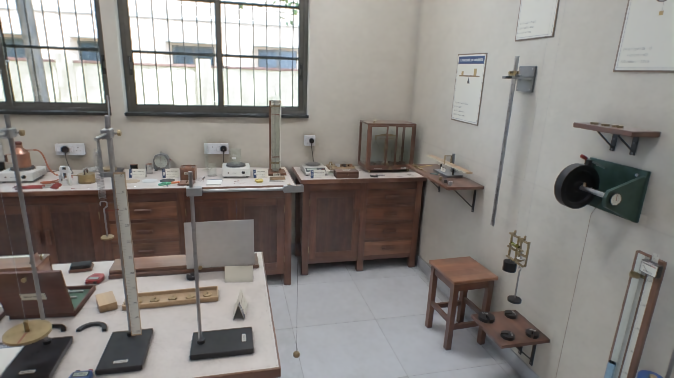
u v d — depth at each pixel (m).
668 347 1.635
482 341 2.772
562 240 2.154
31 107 3.313
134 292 1.265
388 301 3.265
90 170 3.317
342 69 3.689
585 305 2.022
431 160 3.570
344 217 3.577
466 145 3.022
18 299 1.458
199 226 1.851
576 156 2.049
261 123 3.658
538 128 2.300
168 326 1.500
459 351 2.701
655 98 1.657
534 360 2.386
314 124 3.767
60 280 1.442
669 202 1.615
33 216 2.868
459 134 3.112
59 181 2.967
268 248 3.336
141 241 3.082
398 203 3.657
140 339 1.391
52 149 3.340
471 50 2.923
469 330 2.930
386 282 3.563
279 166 3.571
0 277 1.401
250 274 1.840
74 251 3.001
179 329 1.485
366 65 3.728
